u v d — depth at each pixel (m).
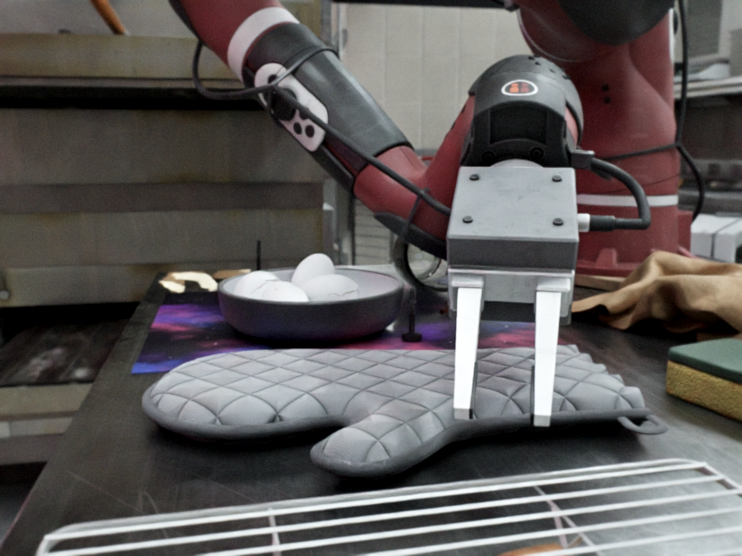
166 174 1.916
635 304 0.669
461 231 0.400
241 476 0.368
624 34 0.693
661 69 0.851
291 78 0.702
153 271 1.952
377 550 0.301
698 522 0.323
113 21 1.422
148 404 0.420
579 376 0.440
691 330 0.625
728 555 0.297
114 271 1.932
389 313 0.615
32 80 1.399
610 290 0.824
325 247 2.034
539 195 0.423
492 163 0.480
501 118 0.462
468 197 0.428
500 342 0.614
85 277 1.921
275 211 1.988
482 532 0.315
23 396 1.498
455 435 0.383
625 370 0.540
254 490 0.353
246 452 0.396
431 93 3.941
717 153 3.691
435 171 0.615
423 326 0.668
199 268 1.973
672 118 0.868
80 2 1.798
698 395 0.463
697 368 0.462
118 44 1.409
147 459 0.387
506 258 0.399
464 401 0.334
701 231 1.771
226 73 1.458
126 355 0.578
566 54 0.796
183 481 0.362
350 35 3.804
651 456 0.391
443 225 0.623
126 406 0.466
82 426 0.433
